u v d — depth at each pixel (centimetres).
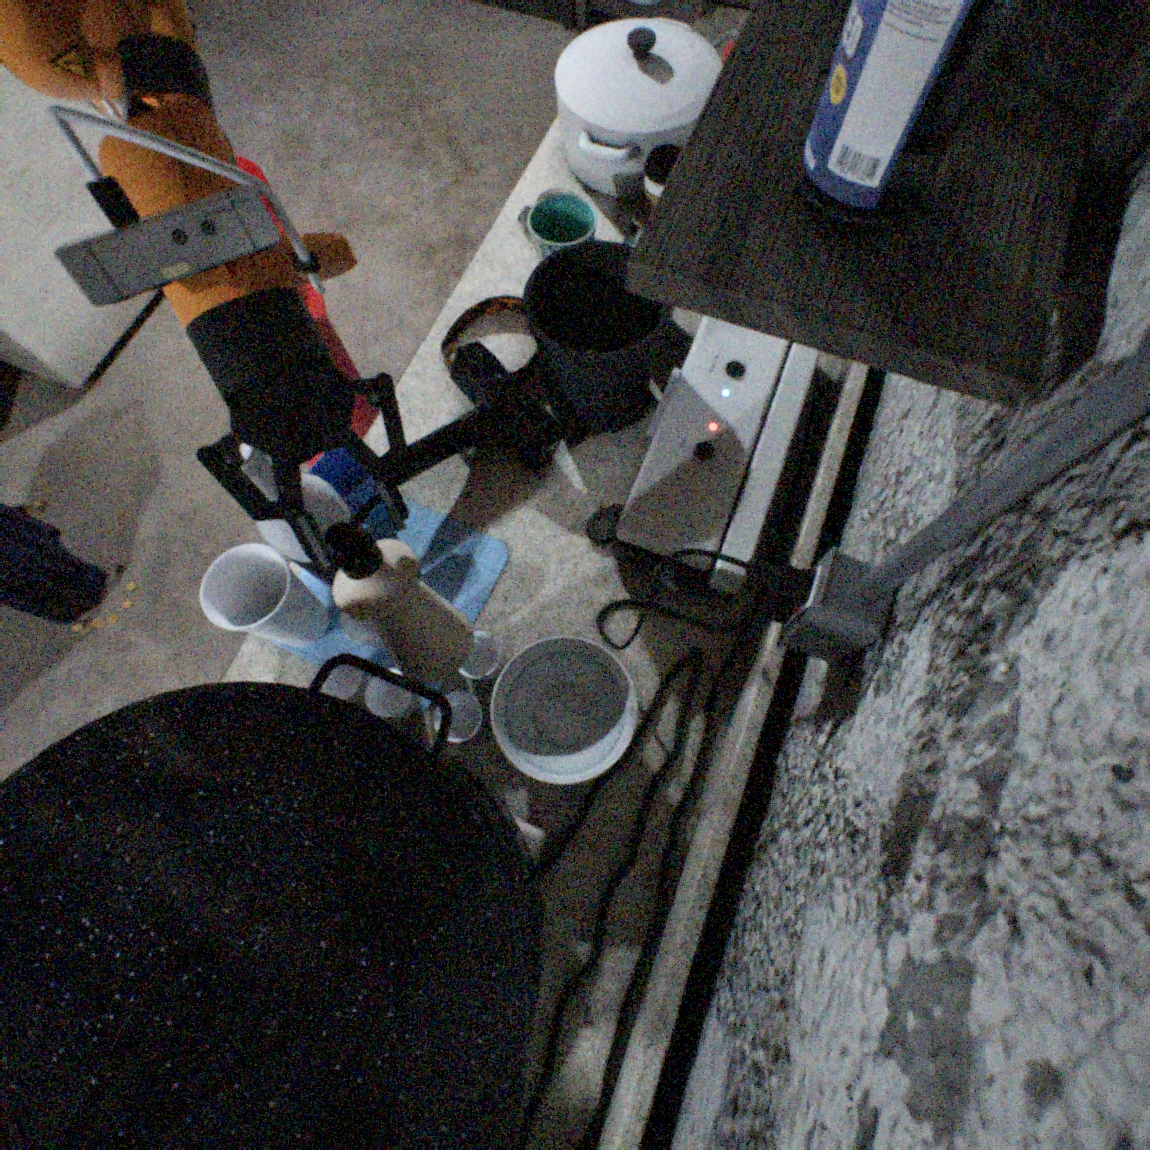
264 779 35.3
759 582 76.1
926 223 33.8
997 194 34.3
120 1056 28.0
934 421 52.0
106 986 31.5
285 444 41.6
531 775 62.4
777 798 57.4
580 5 233.2
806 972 36.5
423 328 198.4
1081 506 28.0
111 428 188.1
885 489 58.3
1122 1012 17.6
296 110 235.8
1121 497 25.8
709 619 74.6
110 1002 31.3
